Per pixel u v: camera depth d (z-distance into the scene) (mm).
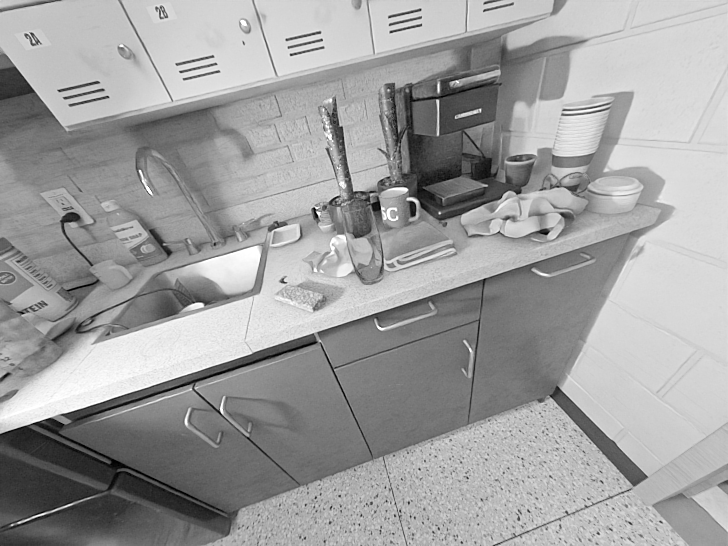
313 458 852
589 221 550
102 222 845
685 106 488
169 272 798
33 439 494
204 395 564
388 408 787
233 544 939
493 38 792
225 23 499
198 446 663
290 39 533
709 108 464
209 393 564
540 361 854
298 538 916
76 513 613
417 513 906
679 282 577
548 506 855
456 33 593
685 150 507
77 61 481
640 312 674
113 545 750
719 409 576
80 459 558
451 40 612
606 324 775
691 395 620
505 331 706
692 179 509
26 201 770
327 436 793
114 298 716
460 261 527
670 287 596
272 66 550
